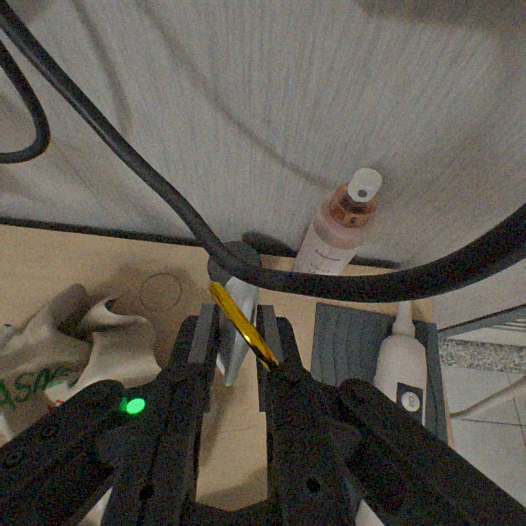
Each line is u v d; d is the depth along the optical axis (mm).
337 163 202
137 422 70
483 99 152
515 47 129
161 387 74
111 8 130
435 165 196
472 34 126
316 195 237
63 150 216
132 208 281
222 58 145
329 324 275
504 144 176
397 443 64
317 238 189
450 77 143
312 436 59
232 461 226
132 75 157
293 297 287
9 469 54
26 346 207
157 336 262
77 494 67
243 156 205
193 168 221
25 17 136
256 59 144
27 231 297
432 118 164
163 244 302
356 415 70
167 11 129
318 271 220
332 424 74
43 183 257
